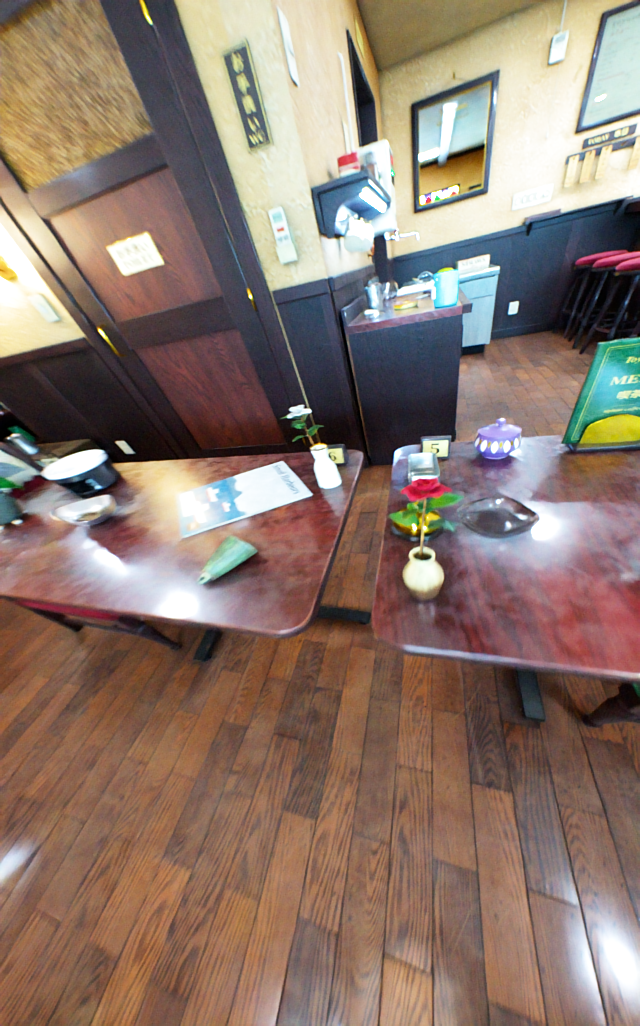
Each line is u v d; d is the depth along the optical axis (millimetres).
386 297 1913
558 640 365
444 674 887
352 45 1527
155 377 1680
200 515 723
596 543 459
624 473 564
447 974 523
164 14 795
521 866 595
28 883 713
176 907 641
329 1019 512
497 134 2435
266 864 663
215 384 1638
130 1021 547
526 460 653
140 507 824
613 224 2669
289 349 1407
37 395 1944
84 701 1038
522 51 2148
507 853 611
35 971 611
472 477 643
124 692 1036
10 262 1359
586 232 2737
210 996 551
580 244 2801
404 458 756
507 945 533
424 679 887
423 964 534
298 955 566
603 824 616
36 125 1018
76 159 1063
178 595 544
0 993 599
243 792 767
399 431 1644
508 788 681
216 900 637
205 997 551
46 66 917
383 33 1935
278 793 752
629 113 2235
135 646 1173
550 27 2063
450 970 525
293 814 717
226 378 1597
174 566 607
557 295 3103
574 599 400
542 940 530
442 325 1229
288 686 946
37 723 1010
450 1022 490
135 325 1465
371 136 2230
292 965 559
